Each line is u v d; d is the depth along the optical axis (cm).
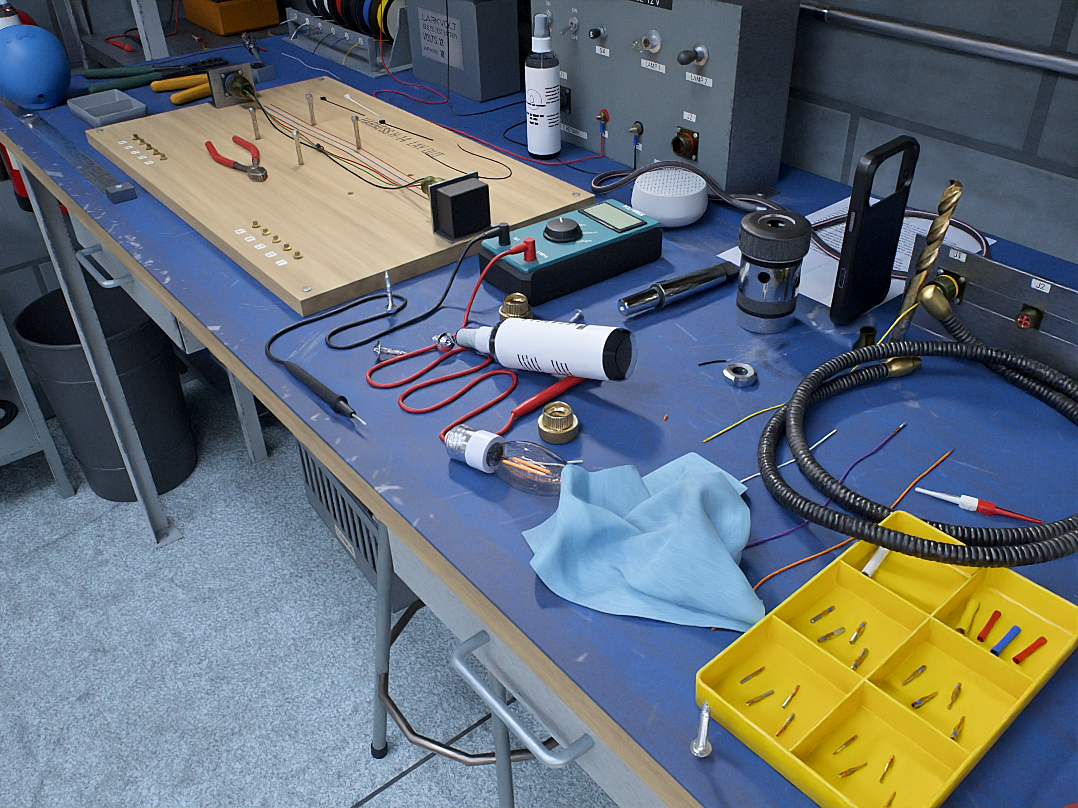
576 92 118.1
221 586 185.9
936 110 98.8
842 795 44.5
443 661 169.5
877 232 80.0
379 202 104.0
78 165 120.1
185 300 90.4
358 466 69.1
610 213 94.4
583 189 110.3
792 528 62.4
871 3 99.9
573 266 88.1
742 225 79.4
